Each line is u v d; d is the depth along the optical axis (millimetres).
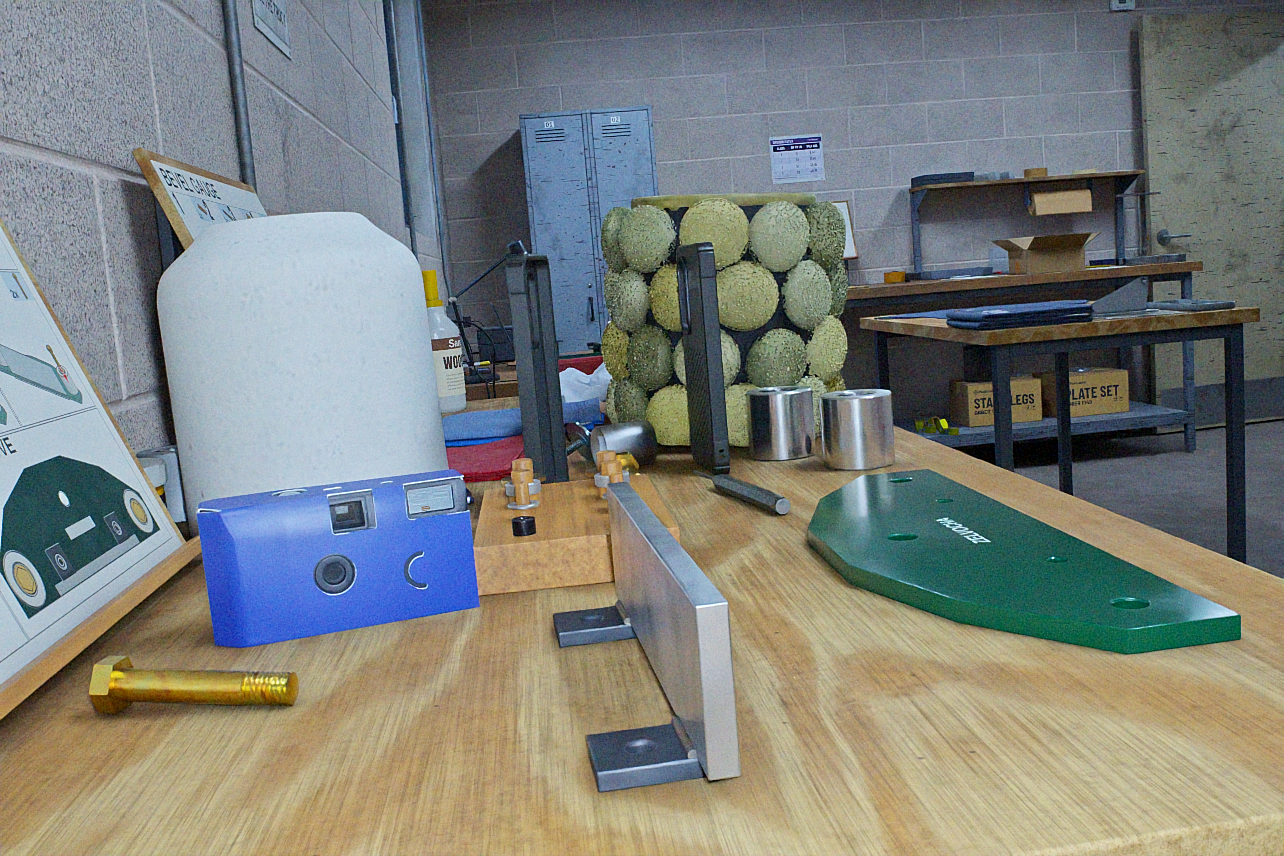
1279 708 351
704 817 316
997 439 3191
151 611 584
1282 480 4721
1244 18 5825
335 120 2373
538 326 799
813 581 541
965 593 468
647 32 5681
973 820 301
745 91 5764
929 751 345
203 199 1169
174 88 1242
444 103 5630
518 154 5695
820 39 5768
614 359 1000
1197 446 5625
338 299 710
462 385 1433
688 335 877
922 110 5863
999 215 5971
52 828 339
